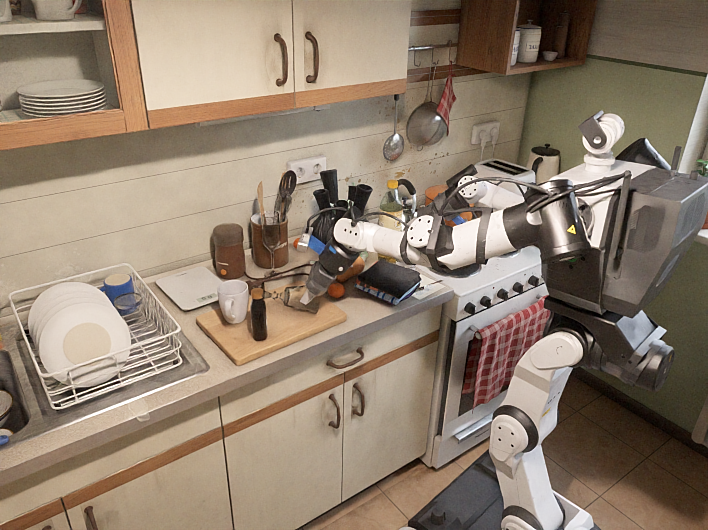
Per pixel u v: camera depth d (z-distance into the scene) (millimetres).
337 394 1776
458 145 2468
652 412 2537
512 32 2027
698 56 2019
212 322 1615
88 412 1318
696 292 2246
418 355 1949
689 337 2317
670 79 2114
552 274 1331
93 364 1356
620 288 1233
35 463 1209
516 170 2314
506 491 1756
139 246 1791
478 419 2255
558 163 2444
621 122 1260
